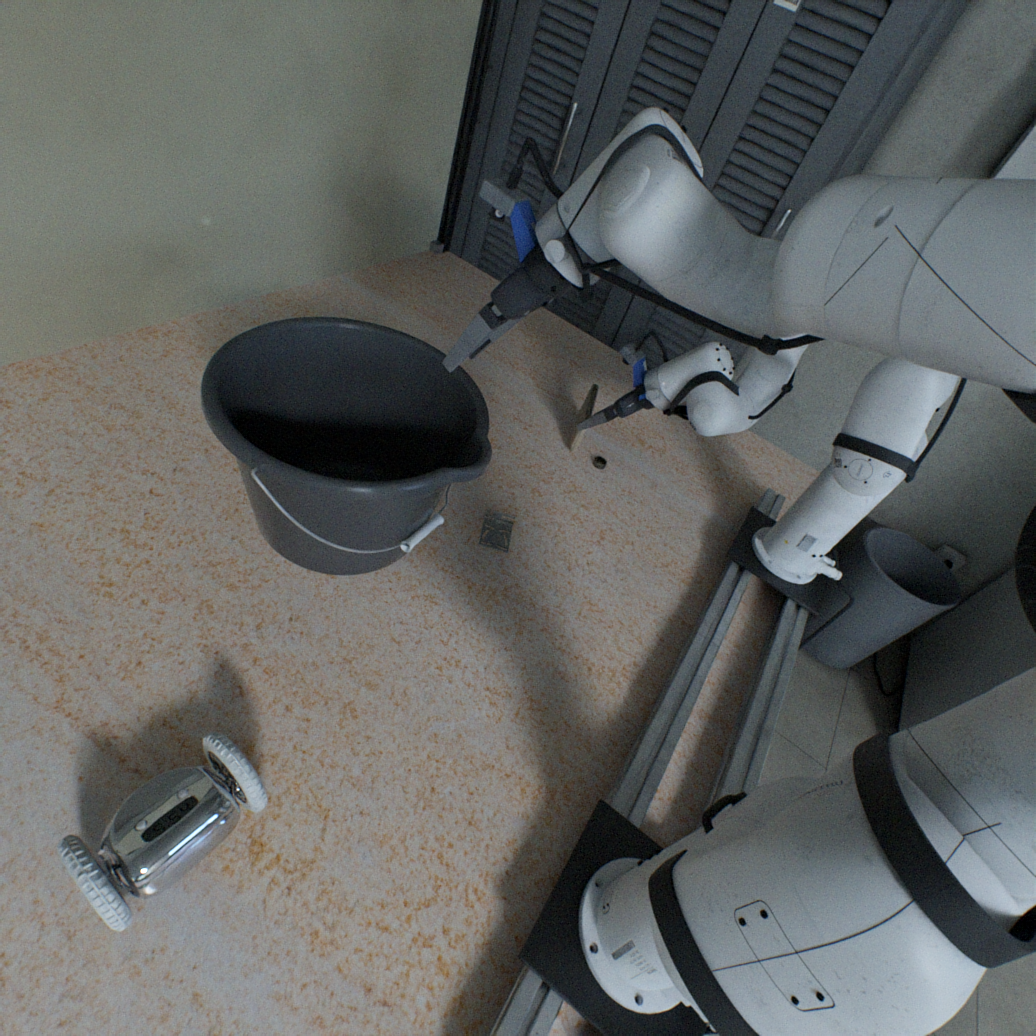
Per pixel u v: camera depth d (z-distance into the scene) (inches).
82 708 24.37
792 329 13.89
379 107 48.13
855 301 11.50
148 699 25.33
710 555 42.74
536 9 57.25
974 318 9.75
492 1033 20.49
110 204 35.68
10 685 24.19
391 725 27.57
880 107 48.15
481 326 21.98
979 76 56.13
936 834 10.44
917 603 65.32
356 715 27.42
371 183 52.17
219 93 37.21
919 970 9.24
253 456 23.94
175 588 29.18
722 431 36.27
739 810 15.85
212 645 27.75
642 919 19.40
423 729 27.87
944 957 9.26
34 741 23.09
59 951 19.29
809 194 51.83
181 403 38.03
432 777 26.48
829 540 38.13
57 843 21.16
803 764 65.54
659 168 15.69
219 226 42.44
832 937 9.98
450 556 35.67
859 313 11.56
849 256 11.36
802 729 68.86
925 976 9.22
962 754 10.79
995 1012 53.05
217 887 21.60
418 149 54.56
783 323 13.84
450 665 30.61
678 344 64.92
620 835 25.28
